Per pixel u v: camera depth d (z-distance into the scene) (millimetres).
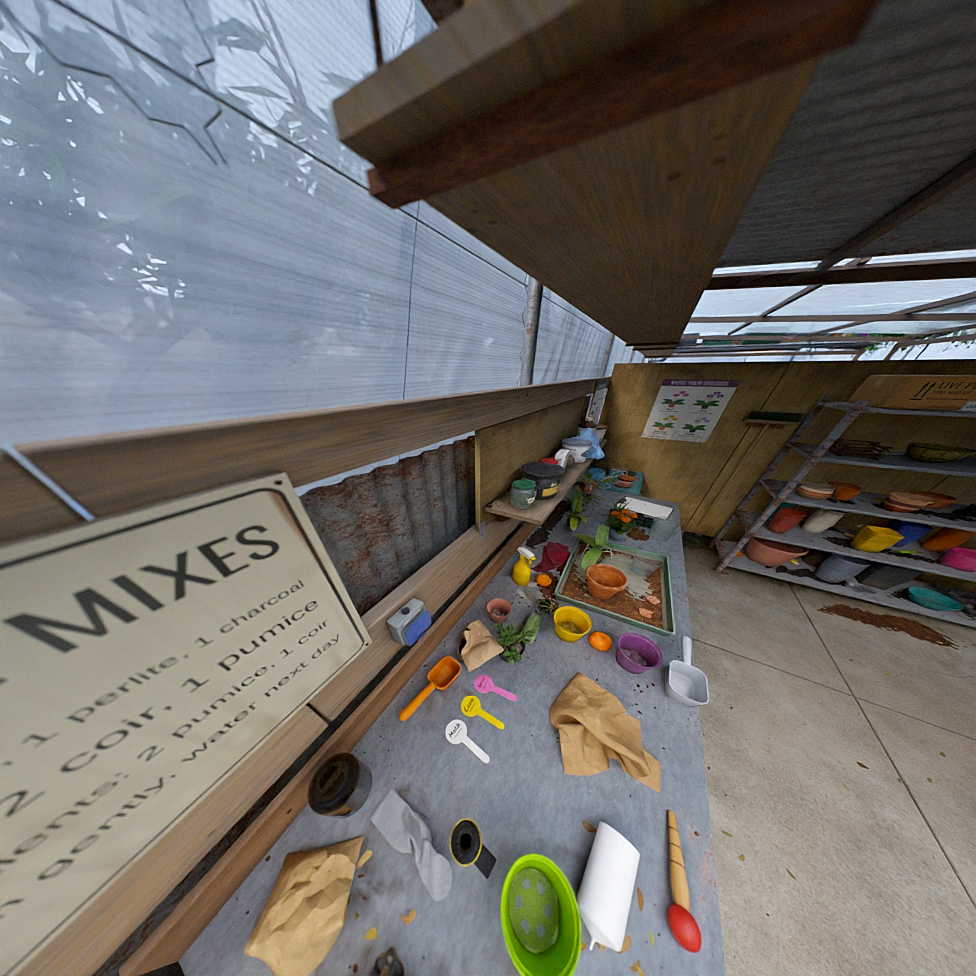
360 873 503
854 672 1503
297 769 713
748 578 2182
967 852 943
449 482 896
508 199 291
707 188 274
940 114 652
